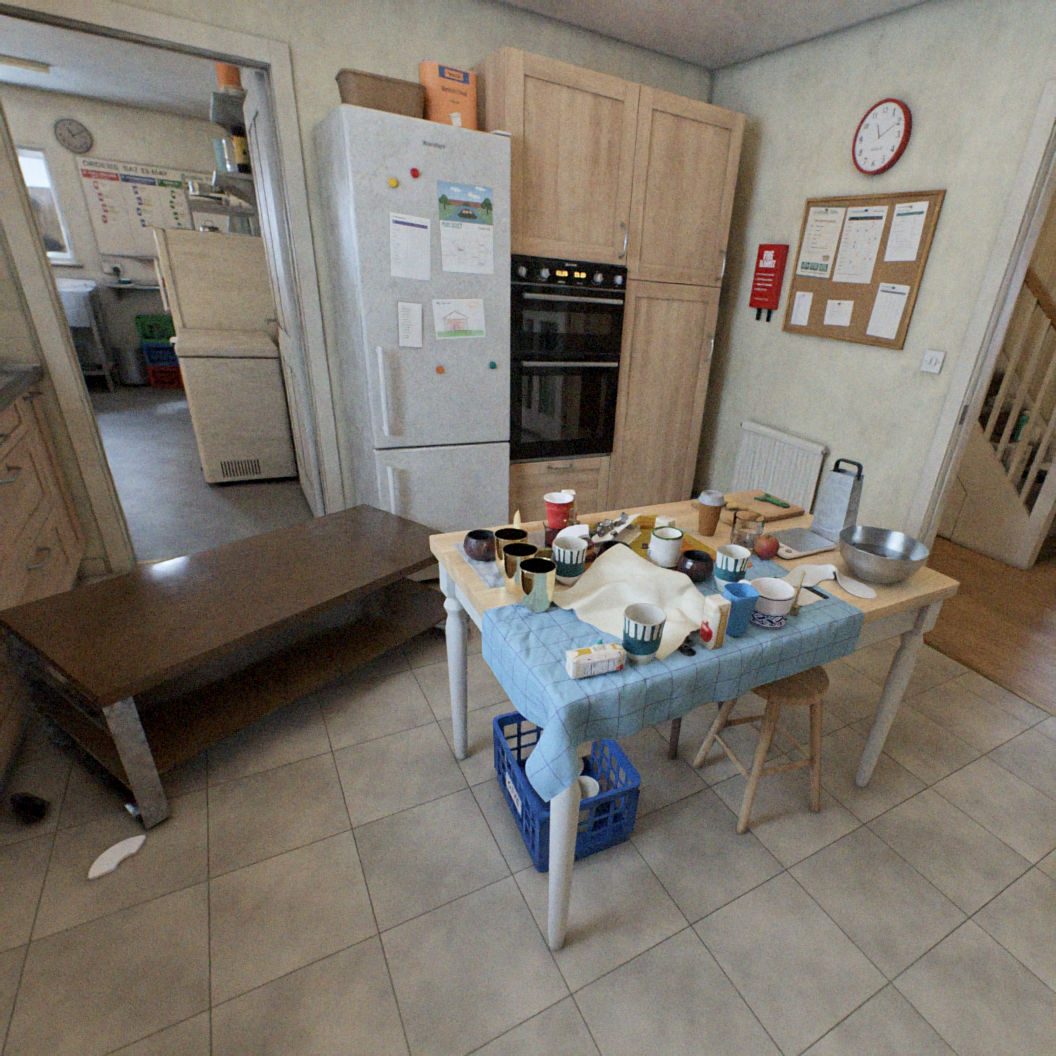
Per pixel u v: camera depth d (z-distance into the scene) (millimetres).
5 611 1659
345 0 2380
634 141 2612
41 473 2253
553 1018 1266
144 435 4685
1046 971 1443
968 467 3860
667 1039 1248
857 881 1623
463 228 2319
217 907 1419
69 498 2542
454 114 2374
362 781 1792
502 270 2459
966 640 2851
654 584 1347
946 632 2905
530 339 2715
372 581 1980
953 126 2286
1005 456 3705
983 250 2269
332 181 2321
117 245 5842
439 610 2389
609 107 2510
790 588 1312
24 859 1487
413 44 2544
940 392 2495
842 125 2668
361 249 2179
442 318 2415
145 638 1600
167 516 3369
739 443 3480
